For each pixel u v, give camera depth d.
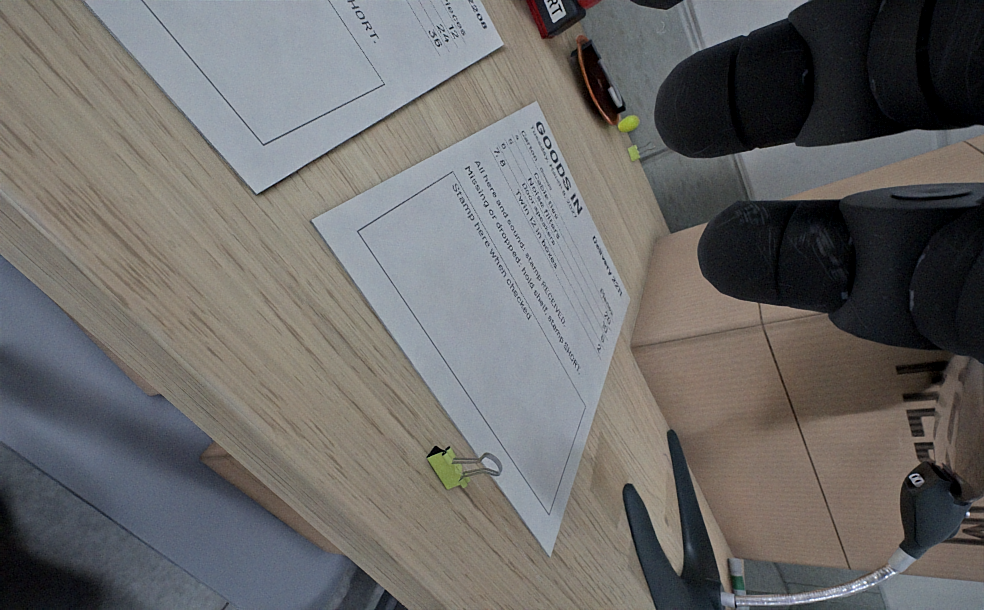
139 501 0.668
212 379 0.132
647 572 0.326
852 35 0.073
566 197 0.382
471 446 0.212
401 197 0.215
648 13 0.543
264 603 0.766
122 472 0.661
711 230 0.101
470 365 0.226
